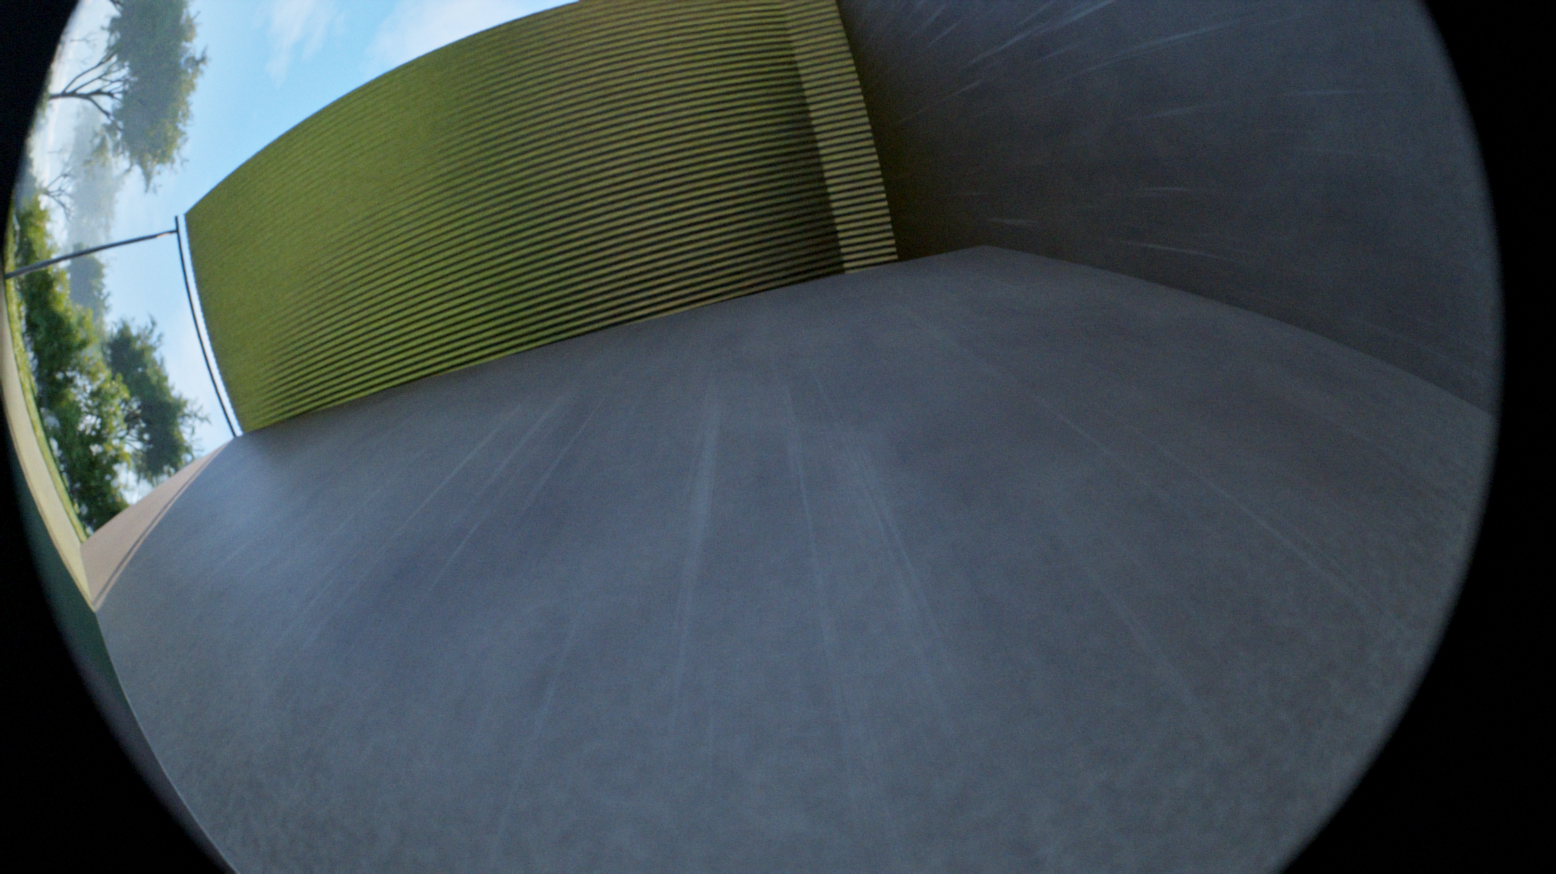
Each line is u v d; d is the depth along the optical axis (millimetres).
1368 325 318
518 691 382
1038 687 275
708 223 4011
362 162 3019
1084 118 1254
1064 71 1253
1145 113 945
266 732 193
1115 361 782
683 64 3617
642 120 3661
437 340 3614
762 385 1186
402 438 1419
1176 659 219
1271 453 350
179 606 345
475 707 351
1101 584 350
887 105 3275
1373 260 283
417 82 3008
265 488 1124
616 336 2257
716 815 235
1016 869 121
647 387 1381
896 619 419
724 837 212
